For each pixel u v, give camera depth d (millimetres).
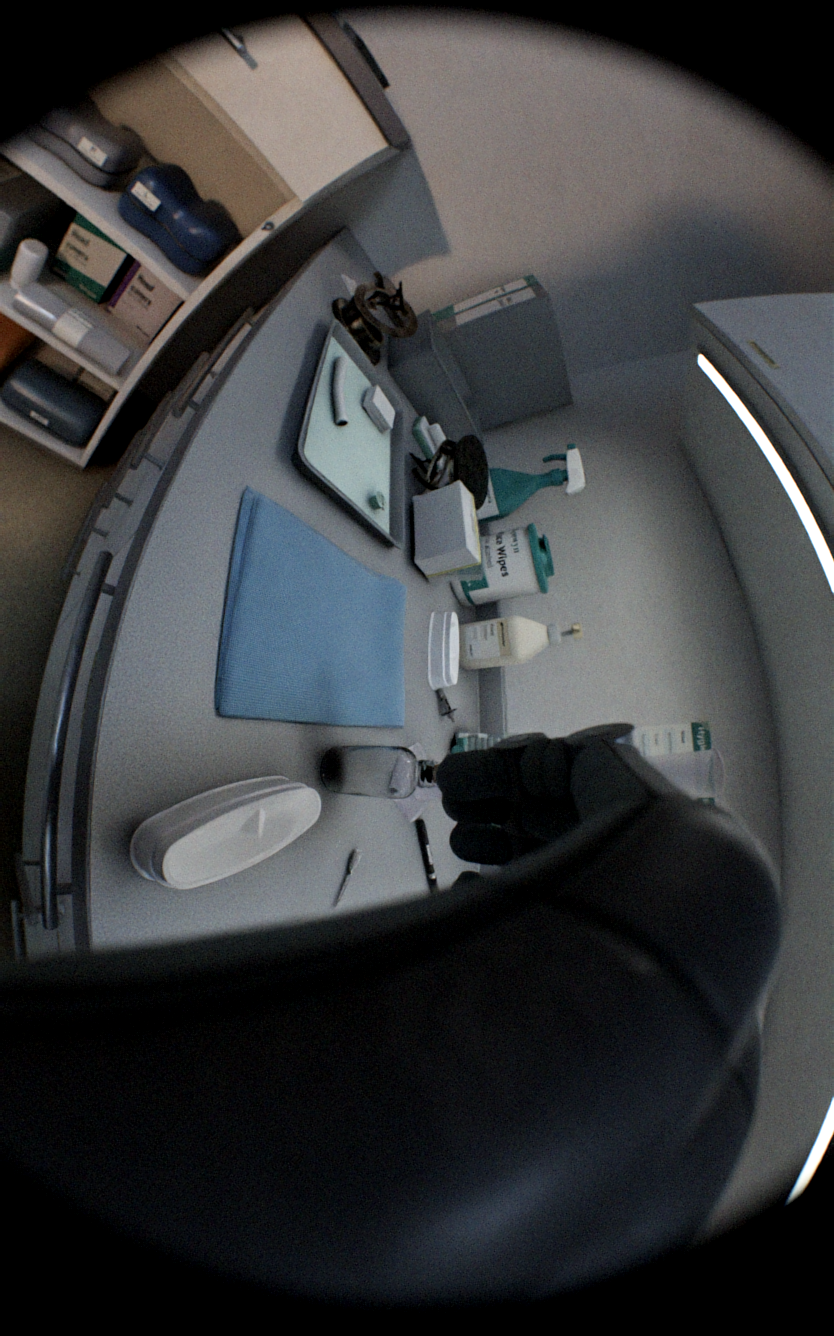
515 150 252
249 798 174
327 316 332
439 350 558
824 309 171
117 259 315
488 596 579
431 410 563
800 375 200
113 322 430
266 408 241
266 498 233
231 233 311
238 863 153
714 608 478
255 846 168
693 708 465
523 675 631
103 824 120
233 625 201
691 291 432
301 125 137
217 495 200
